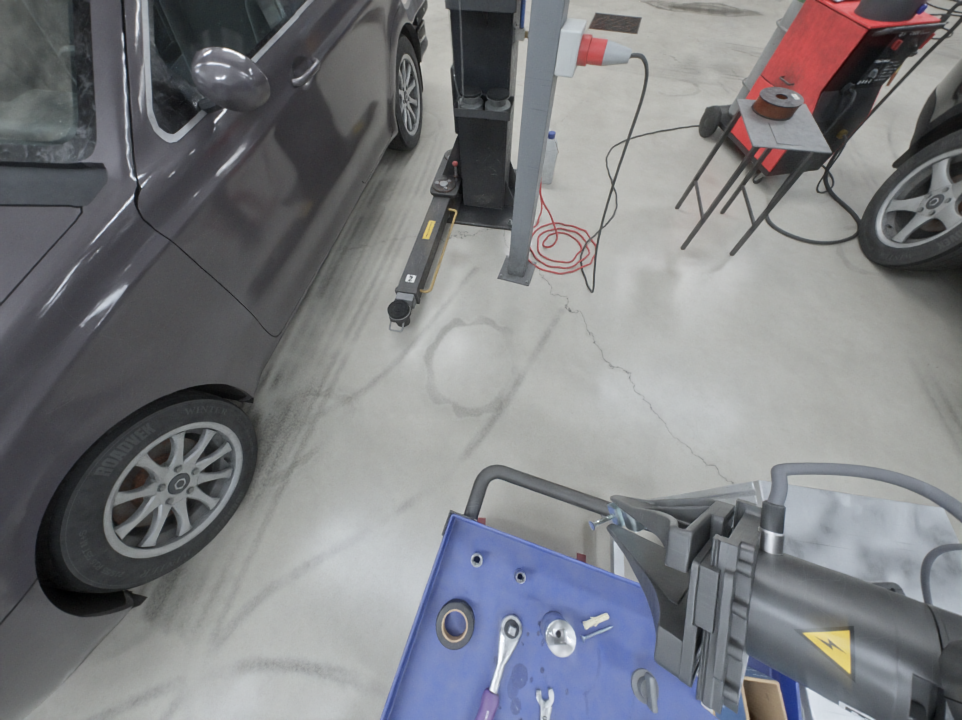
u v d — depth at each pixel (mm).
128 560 921
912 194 1792
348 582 1207
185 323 958
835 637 136
